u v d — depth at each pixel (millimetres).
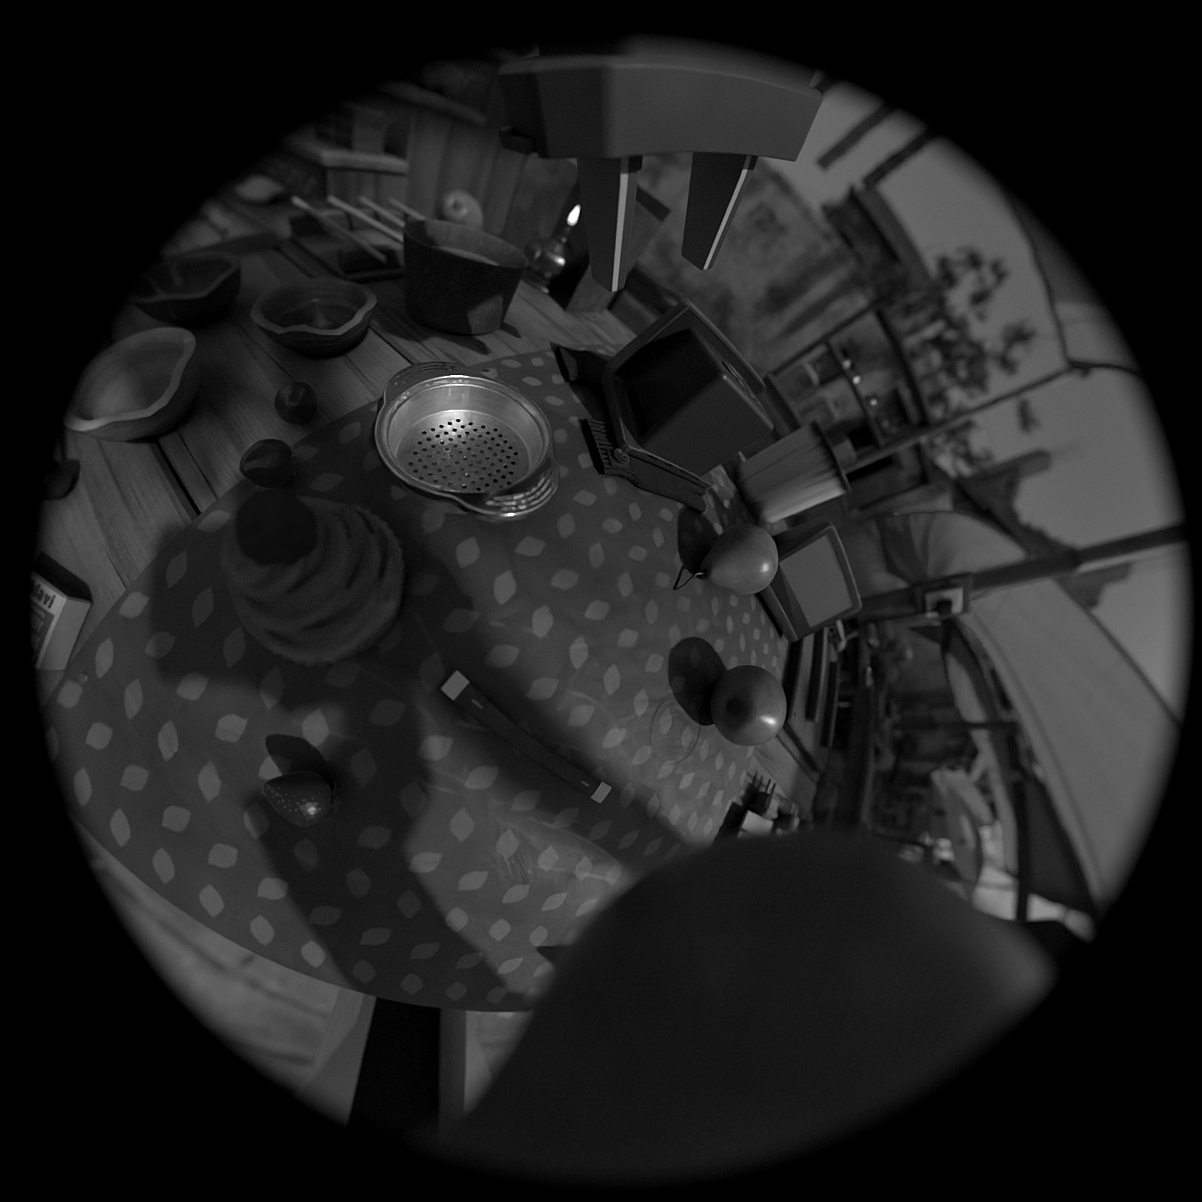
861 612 543
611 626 165
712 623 224
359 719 82
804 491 261
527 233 153
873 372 1162
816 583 241
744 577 198
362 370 93
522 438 148
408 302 99
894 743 1941
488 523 133
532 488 118
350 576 59
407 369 87
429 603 110
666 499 222
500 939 82
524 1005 69
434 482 118
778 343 1432
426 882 76
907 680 3602
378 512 100
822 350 1280
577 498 169
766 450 283
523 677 130
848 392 1409
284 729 61
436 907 73
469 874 88
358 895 56
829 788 1998
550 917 100
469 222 116
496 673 123
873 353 1057
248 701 53
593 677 152
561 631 147
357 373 91
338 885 53
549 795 123
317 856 53
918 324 413
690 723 189
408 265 73
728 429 166
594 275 74
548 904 103
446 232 77
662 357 152
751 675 169
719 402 140
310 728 68
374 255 67
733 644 238
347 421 90
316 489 81
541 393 169
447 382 103
